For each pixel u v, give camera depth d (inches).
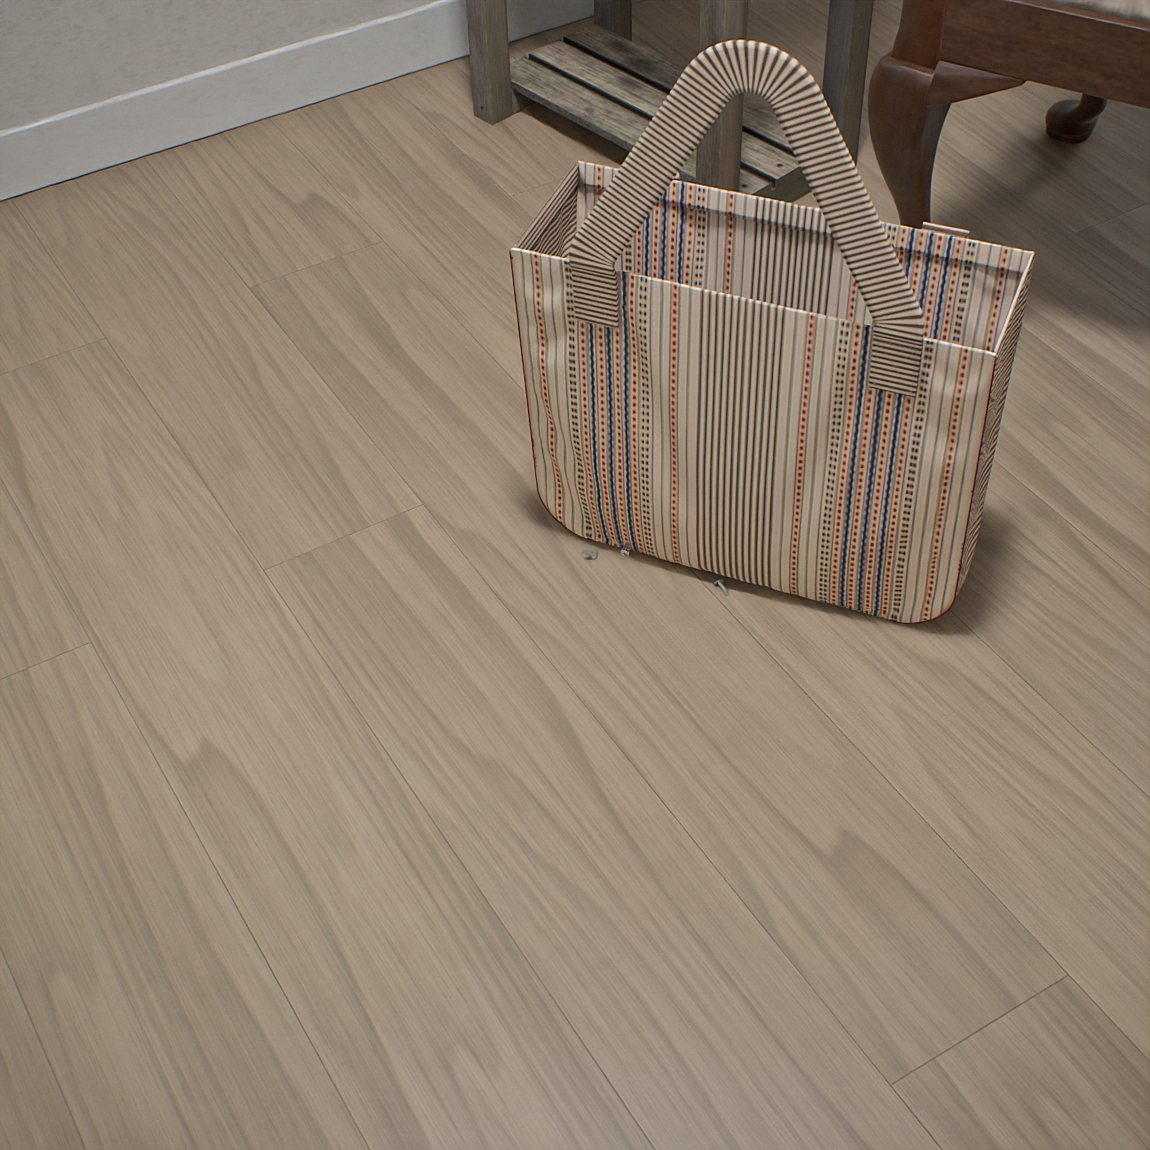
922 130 69.03
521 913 55.99
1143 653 63.38
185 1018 53.55
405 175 87.68
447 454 72.23
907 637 64.22
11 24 82.09
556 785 59.67
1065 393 74.12
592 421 62.41
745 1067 51.91
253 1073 52.16
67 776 60.47
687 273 63.07
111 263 82.72
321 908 56.31
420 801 59.32
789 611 65.32
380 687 63.07
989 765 59.85
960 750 60.35
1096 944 54.66
